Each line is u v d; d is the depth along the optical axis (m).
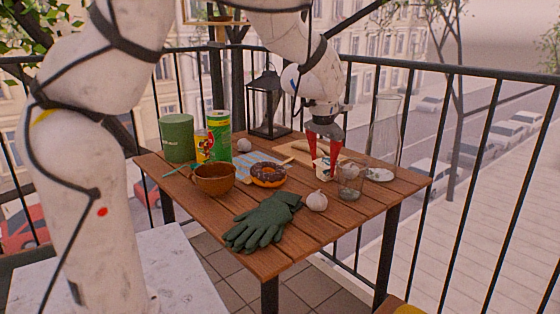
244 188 0.896
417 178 0.949
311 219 0.757
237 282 1.555
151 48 0.391
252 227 0.692
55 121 0.380
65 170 0.351
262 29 0.571
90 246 0.402
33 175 0.356
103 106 0.377
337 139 0.820
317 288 1.519
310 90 0.703
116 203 0.410
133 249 0.456
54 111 0.419
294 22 0.577
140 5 0.368
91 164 0.364
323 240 0.685
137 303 0.475
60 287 0.564
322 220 0.753
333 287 1.525
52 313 0.514
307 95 0.720
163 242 0.677
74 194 0.367
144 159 1.082
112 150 0.384
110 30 0.354
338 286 1.530
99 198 0.376
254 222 0.705
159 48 0.407
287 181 0.934
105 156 0.375
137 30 0.372
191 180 0.889
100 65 0.362
